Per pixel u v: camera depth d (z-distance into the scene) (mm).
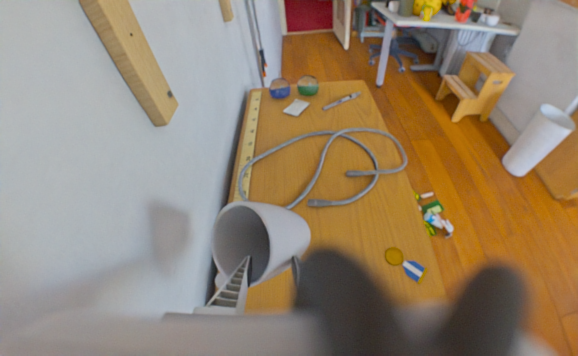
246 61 791
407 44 2693
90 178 163
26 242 102
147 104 232
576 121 911
